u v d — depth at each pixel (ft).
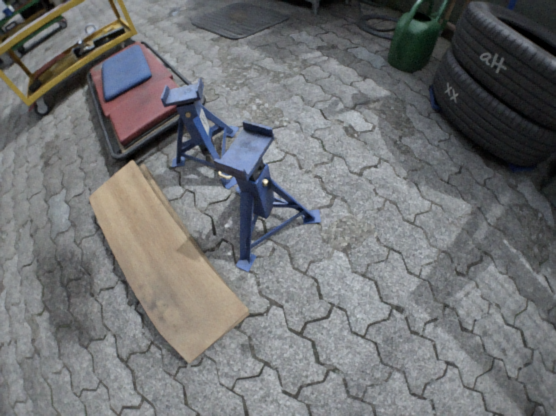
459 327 1.791
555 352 1.533
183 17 4.866
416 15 3.136
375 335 1.834
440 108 2.917
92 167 2.790
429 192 2.398
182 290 1.776
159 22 4.908
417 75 3.335
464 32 2.025
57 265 2.189
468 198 2.347
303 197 2.432
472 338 1.733
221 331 1.743
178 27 4.576
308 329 1.889
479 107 2.194
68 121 3.351
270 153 2.695
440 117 2.903
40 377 1.615
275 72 3.403
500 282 1.927
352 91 3.136
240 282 2.086
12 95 4.417
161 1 5.880
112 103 2.815
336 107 2.993
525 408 1.362
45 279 2.110
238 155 1.380
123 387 1.663
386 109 2.966
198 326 1.712
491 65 1.832
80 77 4.065
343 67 3.413
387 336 1.822
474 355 1.664
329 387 1.672
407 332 1.823
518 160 2.270
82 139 3.076
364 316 1.913
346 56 3.568
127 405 1.591
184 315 1.704
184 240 1.960
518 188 2.374
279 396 1.657
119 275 2.131
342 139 2.743
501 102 1.996
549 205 2.250
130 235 1.998
